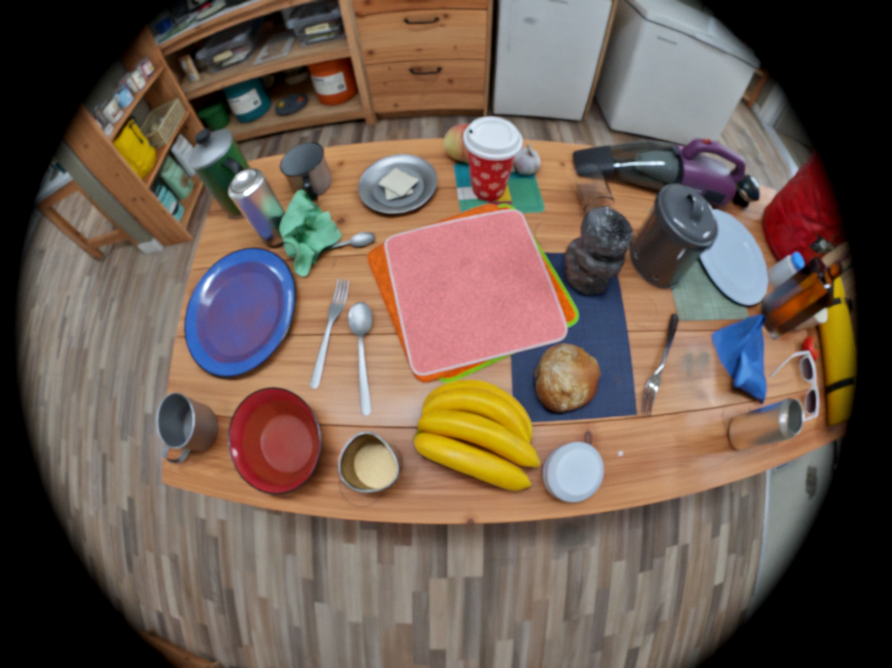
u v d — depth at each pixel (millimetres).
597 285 599
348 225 688
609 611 1032
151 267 1609
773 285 607
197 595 1080
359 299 637
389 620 1076
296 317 632
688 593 1005
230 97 1551
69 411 1359
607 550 1122
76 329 1528
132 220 1368
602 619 1023
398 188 691
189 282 671
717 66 1090
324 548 1175
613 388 567
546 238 661
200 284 643
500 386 580
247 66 1359
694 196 471
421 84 1543
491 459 467
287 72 1783
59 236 1847
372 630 1061
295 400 542
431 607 1092
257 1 955
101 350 1470
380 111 1702
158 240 1581
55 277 1698
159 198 1392
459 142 667
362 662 1007
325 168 678
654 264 578
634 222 669
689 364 572
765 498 1090
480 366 588
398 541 1181
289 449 558
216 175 579
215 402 588
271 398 551
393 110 1700
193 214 1697
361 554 1167
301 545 1178
